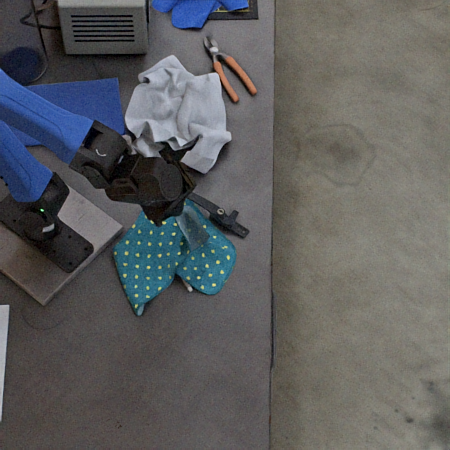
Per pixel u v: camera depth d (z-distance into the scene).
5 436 1.830
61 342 1.923
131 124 2.141
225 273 1.999
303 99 3.370
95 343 1.923
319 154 3.261
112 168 1.723
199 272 1.999
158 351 1.917
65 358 1.907
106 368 1.898
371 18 3.551
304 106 3.356
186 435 1.836
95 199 2.083
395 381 2.876
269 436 1.837
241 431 1.841
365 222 3.136
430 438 2.794
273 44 2.294
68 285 1.984
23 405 1.860
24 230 2.004
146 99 2.167
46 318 1.948
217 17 2.328
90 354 1.912
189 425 1.845
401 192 3.193
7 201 2.047
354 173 3.226
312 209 3.157
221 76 2.228
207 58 2.272
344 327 2.958
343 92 3.387
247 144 2.156
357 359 2.908
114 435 1.834
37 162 1.872
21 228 2.017
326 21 3.541
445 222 3.140
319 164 3.242
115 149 1.725
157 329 1.939
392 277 3.042
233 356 1.914
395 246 3.095
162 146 2.137
